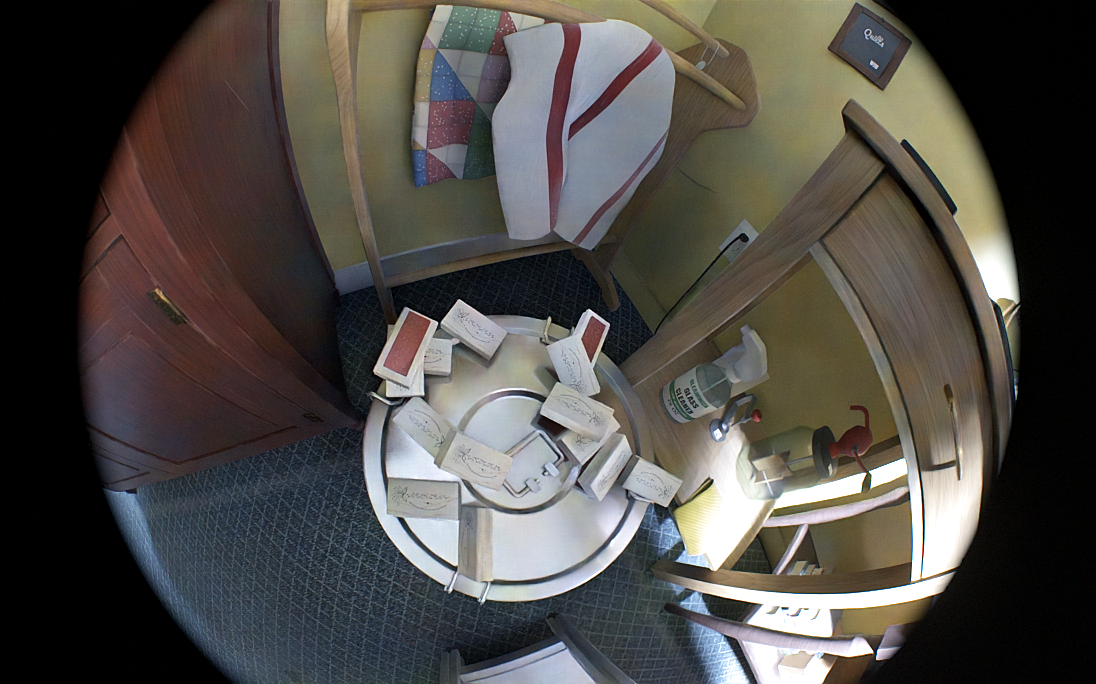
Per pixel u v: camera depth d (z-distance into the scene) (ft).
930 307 0.271
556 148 0.997
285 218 1.038
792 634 0.562
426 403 0.963
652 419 1.819
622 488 1.072
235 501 1.088
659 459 1.684
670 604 1.636
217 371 0.554
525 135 1.003
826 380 1.545
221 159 0.377
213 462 0.903
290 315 1.007
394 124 1.372
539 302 2.945
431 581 1.444
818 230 0.556
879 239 0.390
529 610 1.495
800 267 1.442
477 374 1.150
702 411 1.584
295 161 1.104
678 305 2.790
